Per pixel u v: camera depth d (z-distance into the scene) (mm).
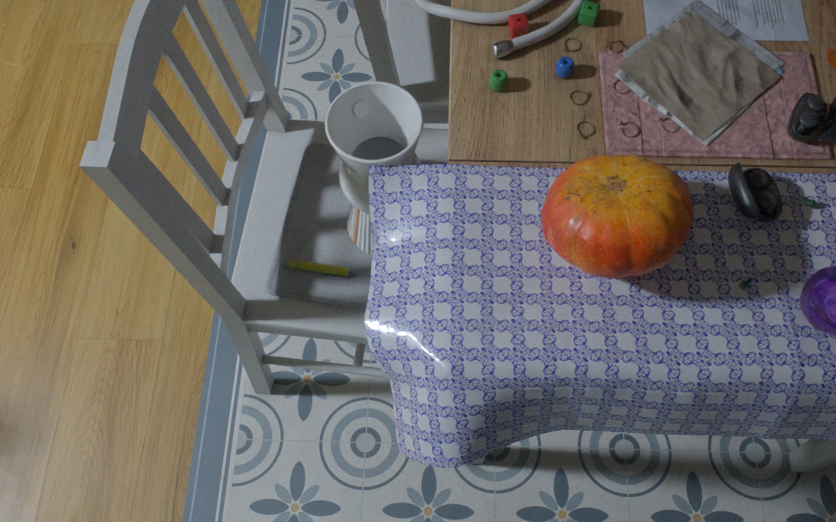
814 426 1033
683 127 1120
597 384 984
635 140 1114
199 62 2124
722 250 1043
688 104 1134
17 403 1735
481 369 978
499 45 1164
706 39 1186
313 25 2172
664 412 1016
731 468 1663
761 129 1120
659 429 1057
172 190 1114
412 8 1605
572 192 964
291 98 2070
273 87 1405
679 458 1672
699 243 1048
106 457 1684
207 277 1181
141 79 1011
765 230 1055
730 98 1138
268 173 1443
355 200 1218
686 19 1204
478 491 1647
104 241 1900
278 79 2096
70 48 2147
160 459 1681
